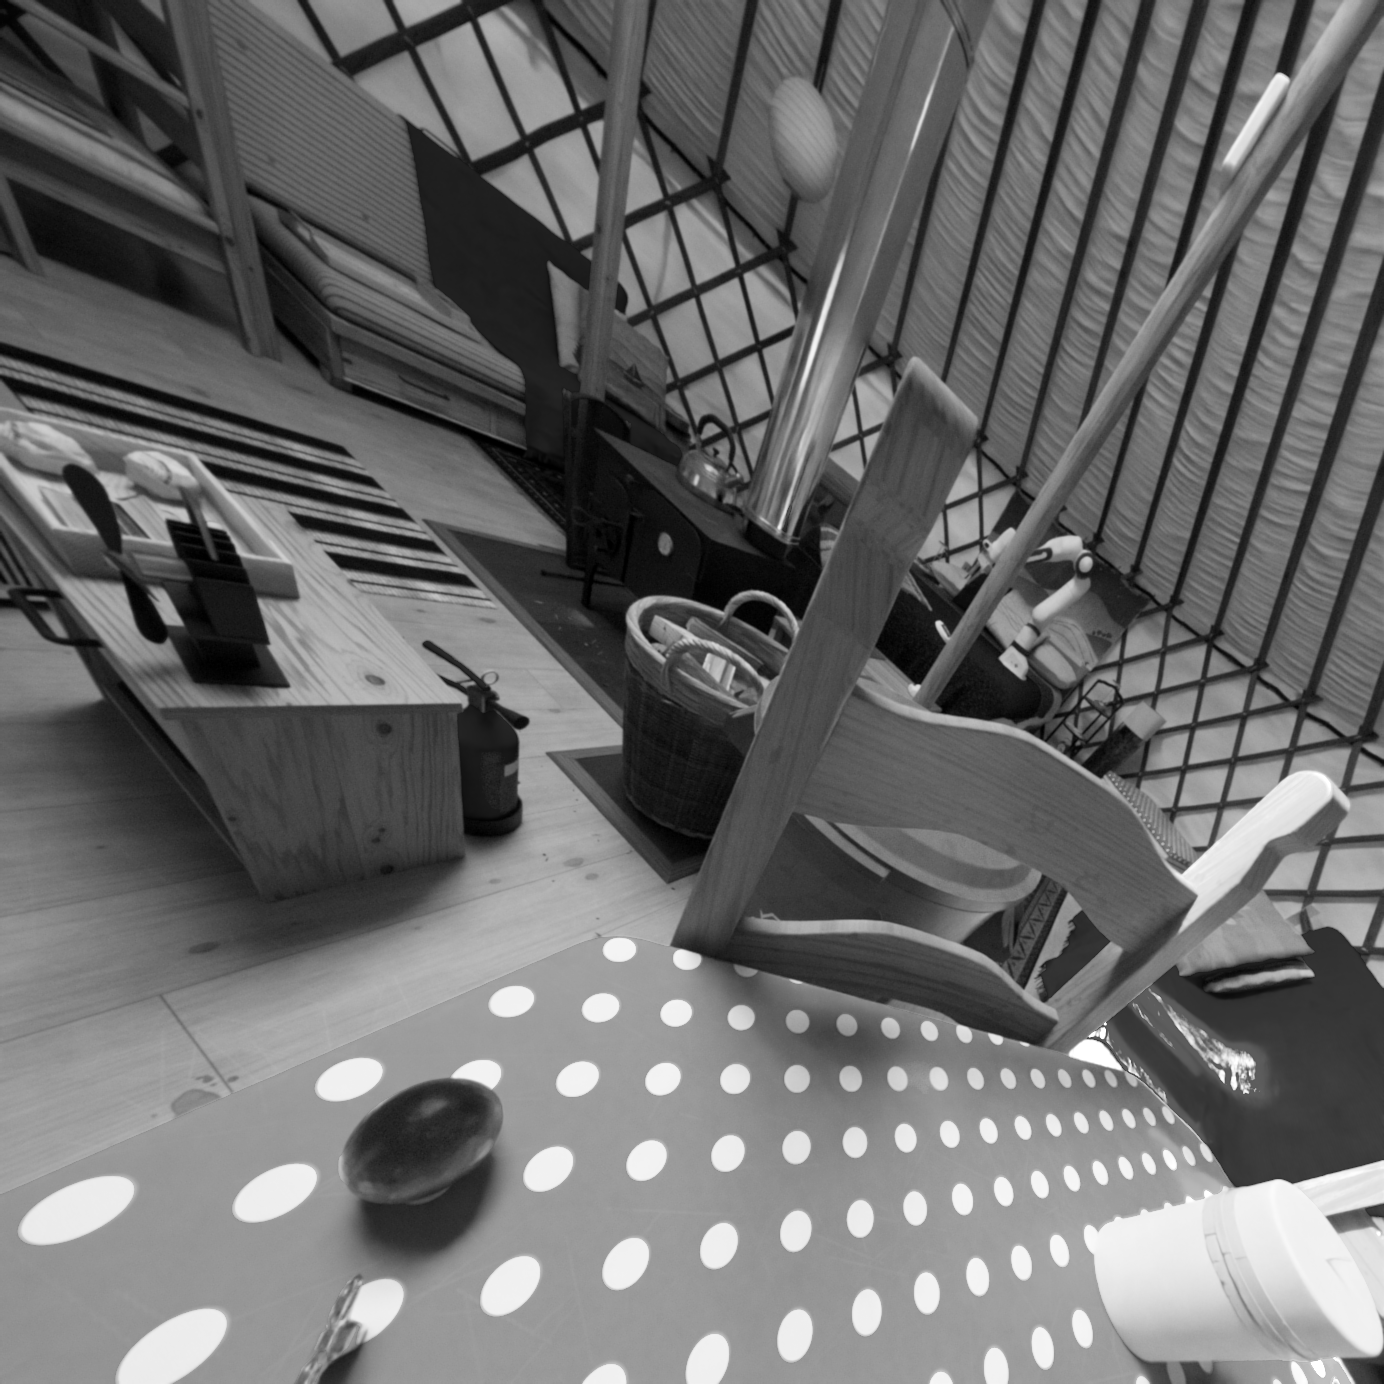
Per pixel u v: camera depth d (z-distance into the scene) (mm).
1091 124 1760
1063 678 3378
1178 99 1555
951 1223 285
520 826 1039
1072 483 1088
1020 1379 251
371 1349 151
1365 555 2042
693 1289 202
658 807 1204
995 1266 283
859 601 214
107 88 1480
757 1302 211
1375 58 1240
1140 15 1461
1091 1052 1146
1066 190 1971
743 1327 203
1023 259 2262
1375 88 1271
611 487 1450
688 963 298
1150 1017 1398
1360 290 1546
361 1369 147
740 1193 234
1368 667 2335
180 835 719
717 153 2501
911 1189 285
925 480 190
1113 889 399
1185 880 406
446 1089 173
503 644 1373
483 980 817
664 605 1106
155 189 1346
